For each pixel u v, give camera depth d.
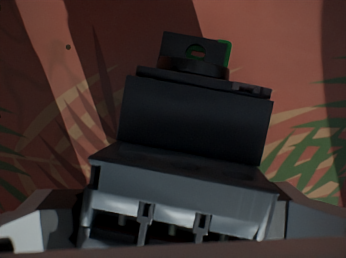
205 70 0.094
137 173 0.067
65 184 0.163
